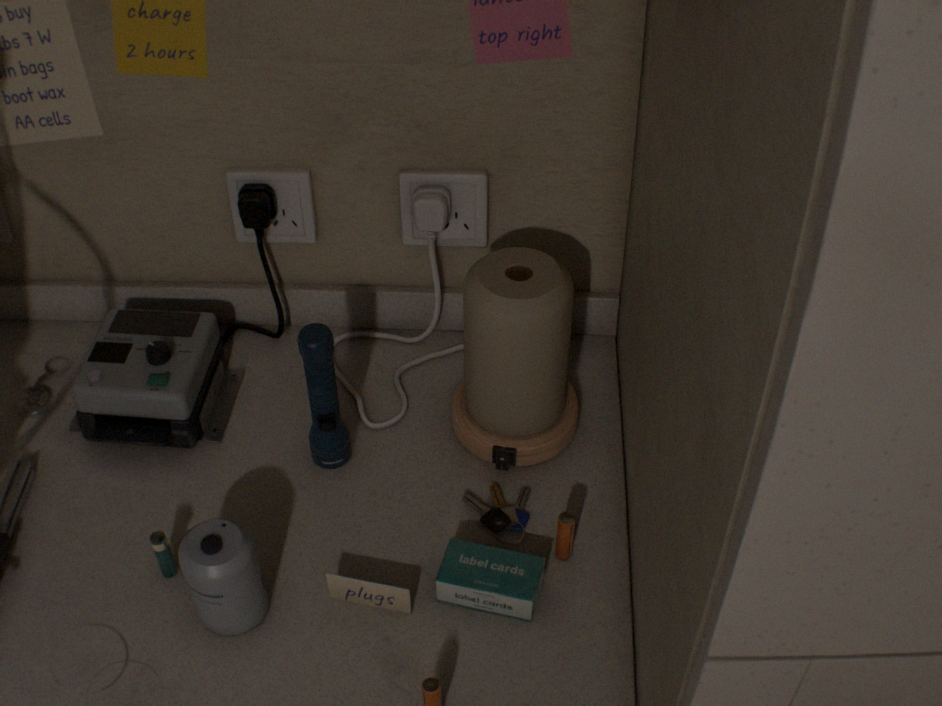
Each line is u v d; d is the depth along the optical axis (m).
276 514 0.936
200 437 1.002
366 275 1.082
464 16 0.880
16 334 1.118
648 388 0.826
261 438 1.003
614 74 0.909
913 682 0.556
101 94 0.946
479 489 0.956
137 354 0.987
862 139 0.326
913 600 0.499
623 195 0.997
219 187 1.016
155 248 1.071
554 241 1.039
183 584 0.880
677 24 0.691
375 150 0.979
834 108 0.341
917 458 0.427
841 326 0.381
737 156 0.495
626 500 0.956
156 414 0.965
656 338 0.787
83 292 1.102
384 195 1.013
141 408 0.962
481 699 0.801
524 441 0.958
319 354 0.883
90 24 0.895
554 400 0.950
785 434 0.421
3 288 1.104
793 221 0.389
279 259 1.074
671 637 0.650
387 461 0.981
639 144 0.926
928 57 0.303
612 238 1.032
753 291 0.458
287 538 0.917
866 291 0.369
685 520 0.622
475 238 1.033
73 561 0.895
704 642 0.552
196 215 1.040
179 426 0.970
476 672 0.819
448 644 0.838
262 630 0.847
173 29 0.897
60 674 0.810
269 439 1.002
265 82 0.933
